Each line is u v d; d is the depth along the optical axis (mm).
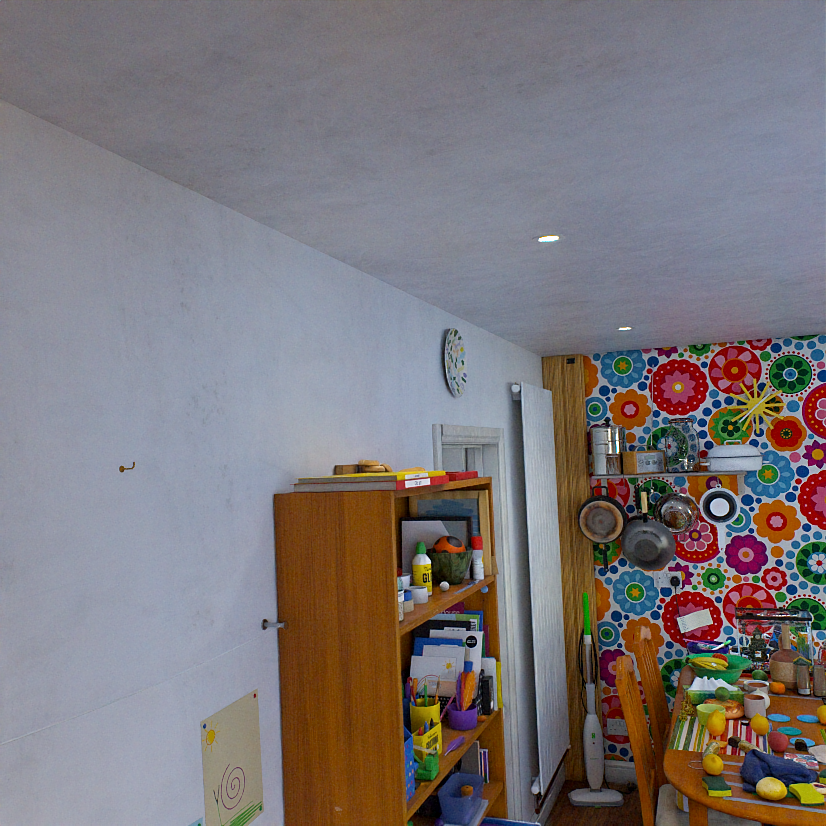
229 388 1674
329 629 1743
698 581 4346
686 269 2500
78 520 1264
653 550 4161
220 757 1572
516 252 2196
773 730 3078
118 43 1031
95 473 1304
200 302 1597
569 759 4519
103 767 1284
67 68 1089
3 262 1158
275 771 1755
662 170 1593
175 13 968
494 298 2836
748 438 4278
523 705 3806
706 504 4140
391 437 2477
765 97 1275
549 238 2062
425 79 1165
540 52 1101
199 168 1476
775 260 2428
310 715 1754
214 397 1623
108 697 1302
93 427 1306
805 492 4172
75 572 1252
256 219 1800
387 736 1688
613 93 1238
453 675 2342
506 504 3650
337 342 2163
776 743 2850
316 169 1507
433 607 1928
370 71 1134
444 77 1162
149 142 1349
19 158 1196
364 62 1108
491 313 3137
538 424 4078
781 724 3140
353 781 1713
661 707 3745
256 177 1535
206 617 1557
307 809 1750
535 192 1695
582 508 4341
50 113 1224
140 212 1444
